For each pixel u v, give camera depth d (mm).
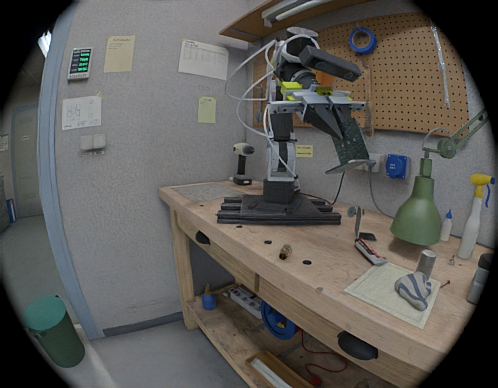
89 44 746
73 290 918
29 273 1422
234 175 1258
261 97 1184
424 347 175
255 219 642
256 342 932
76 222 914
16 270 1374
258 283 604
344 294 319
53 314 748
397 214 438
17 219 2690
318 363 771
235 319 1097
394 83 590
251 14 845
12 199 2598
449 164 494
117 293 1091
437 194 544
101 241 1007
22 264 1513
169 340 1157
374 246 482
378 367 280
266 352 854
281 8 721
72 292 914
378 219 674
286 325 890
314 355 822
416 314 233
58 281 1473
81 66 743
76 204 902
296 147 1061
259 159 1304
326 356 805
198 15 1023
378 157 687
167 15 927
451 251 395
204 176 1286
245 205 693
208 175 1299
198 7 1006
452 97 421
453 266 330
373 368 289
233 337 964
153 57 966
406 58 520
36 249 1900
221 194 984
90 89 827
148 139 1064
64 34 631
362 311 273
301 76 382
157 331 1218
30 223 2627
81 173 895
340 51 736
